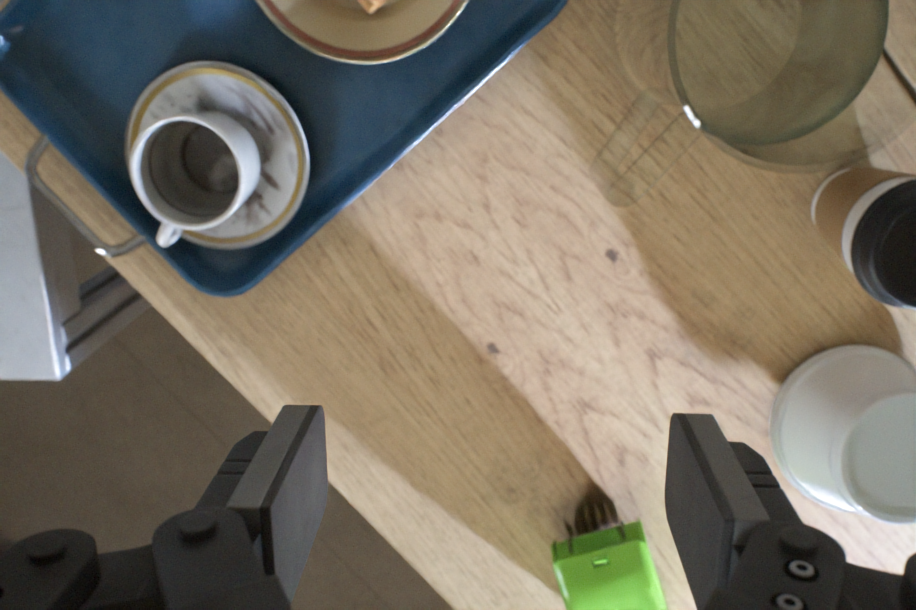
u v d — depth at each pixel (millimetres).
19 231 630
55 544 108
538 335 541
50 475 1456
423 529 591
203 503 130
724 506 122
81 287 766
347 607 1517
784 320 531
